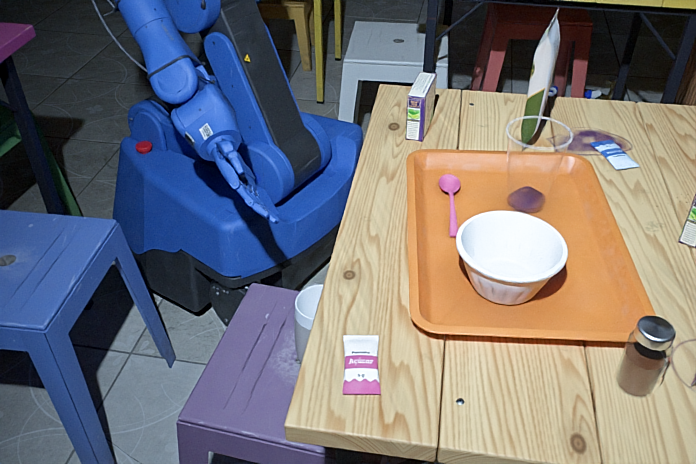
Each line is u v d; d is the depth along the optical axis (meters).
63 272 1.221
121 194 1.784
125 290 1.838
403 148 0.984
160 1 1.215
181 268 1.645
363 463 0.922
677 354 0.674
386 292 0.744
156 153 1.676
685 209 0.865
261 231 1.496
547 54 0.874
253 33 1.487
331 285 0.753
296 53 3.073
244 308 1.148
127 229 1.792
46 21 3.373
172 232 1.602
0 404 1.543
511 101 1.098
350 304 0.730
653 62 2.981
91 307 1.787
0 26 1.349
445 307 0.723
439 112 1.070
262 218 1.483
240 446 0.972
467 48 3.110
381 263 0.783
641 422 0.611
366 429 0.605
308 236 1.606
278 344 1.083
